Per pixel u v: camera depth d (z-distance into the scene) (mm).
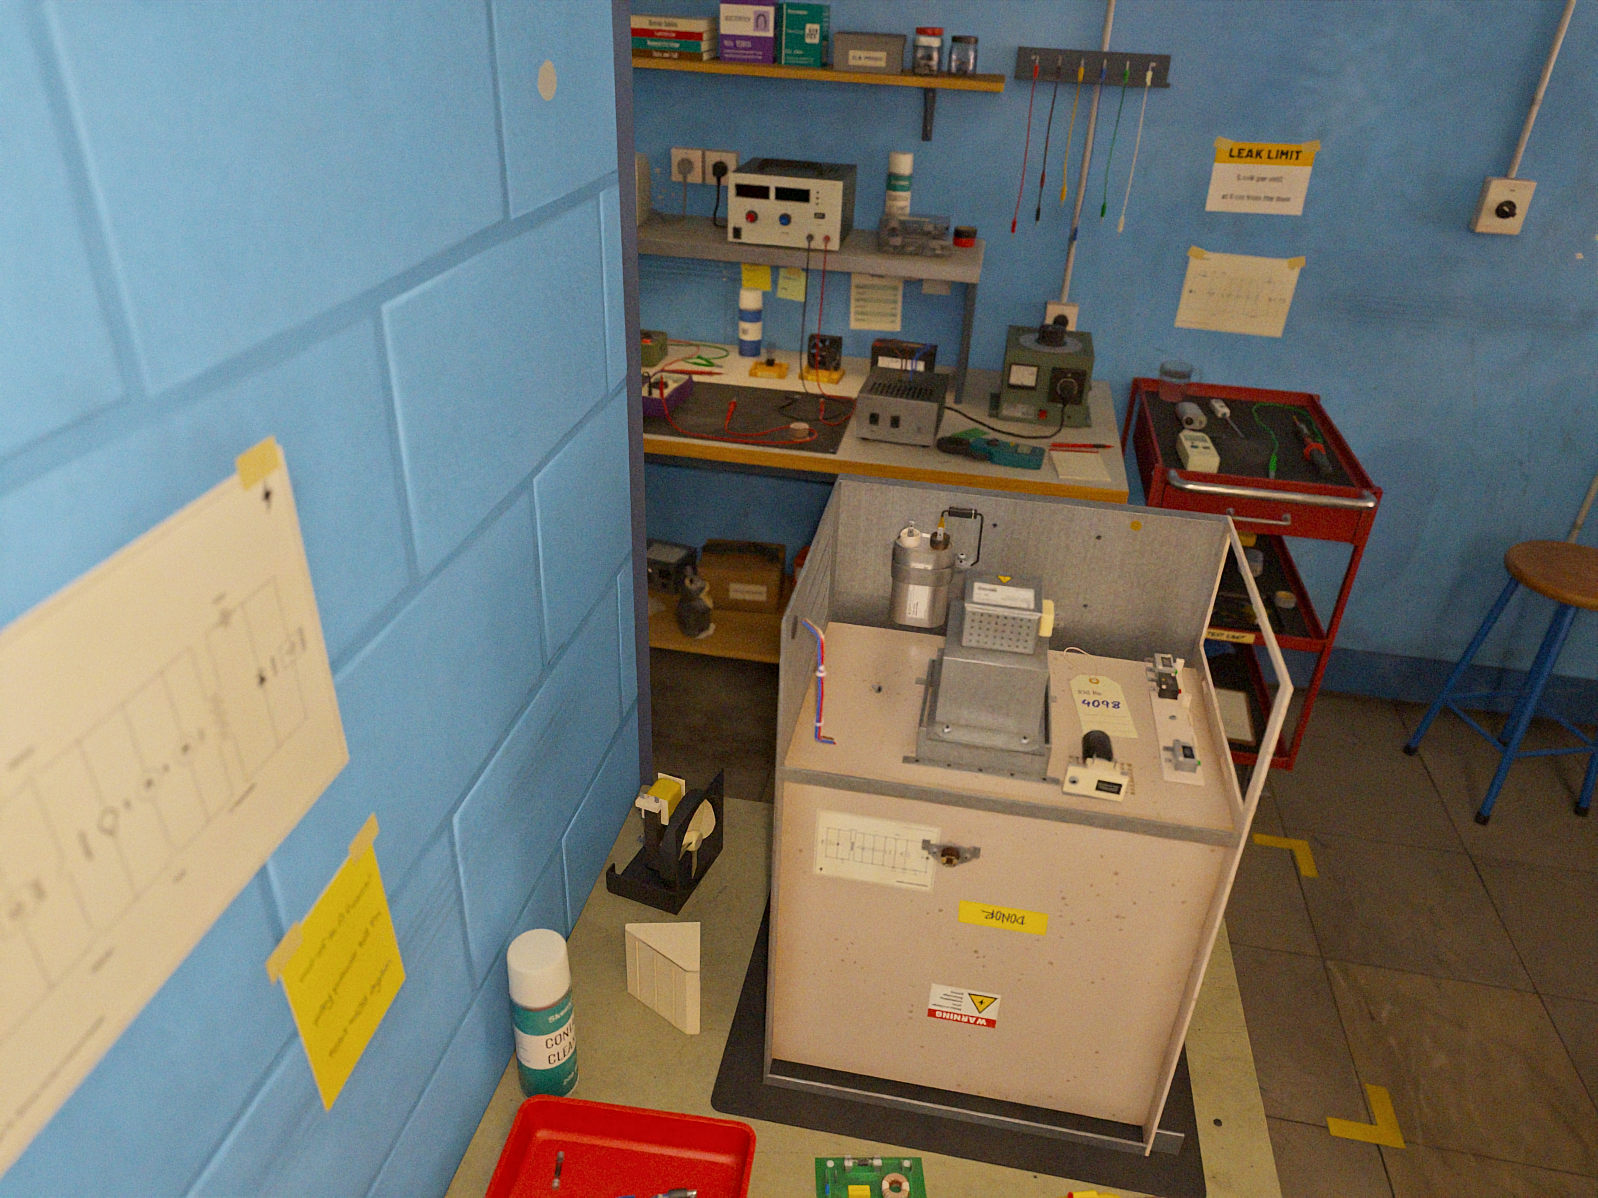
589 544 1102
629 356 1184
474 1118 996
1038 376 2494
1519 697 2862
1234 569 2735
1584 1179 1897
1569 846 2628
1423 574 2949
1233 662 2962
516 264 856
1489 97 2419
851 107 2641
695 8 2597
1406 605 2998
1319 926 2366
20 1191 483
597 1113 981
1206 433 2544
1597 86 2379
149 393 498
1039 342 2521
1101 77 2458
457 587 824
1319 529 2289
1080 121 2572
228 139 527
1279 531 2305
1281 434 2559
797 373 2787
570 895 1187
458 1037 937
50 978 480
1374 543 2930
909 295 2827
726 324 2945
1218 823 850
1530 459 2763
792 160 2504
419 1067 865
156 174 486
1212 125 2531
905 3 2519
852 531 1062
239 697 581
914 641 1057
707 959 1177
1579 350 2627
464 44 737
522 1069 1006
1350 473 2375
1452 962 2298
